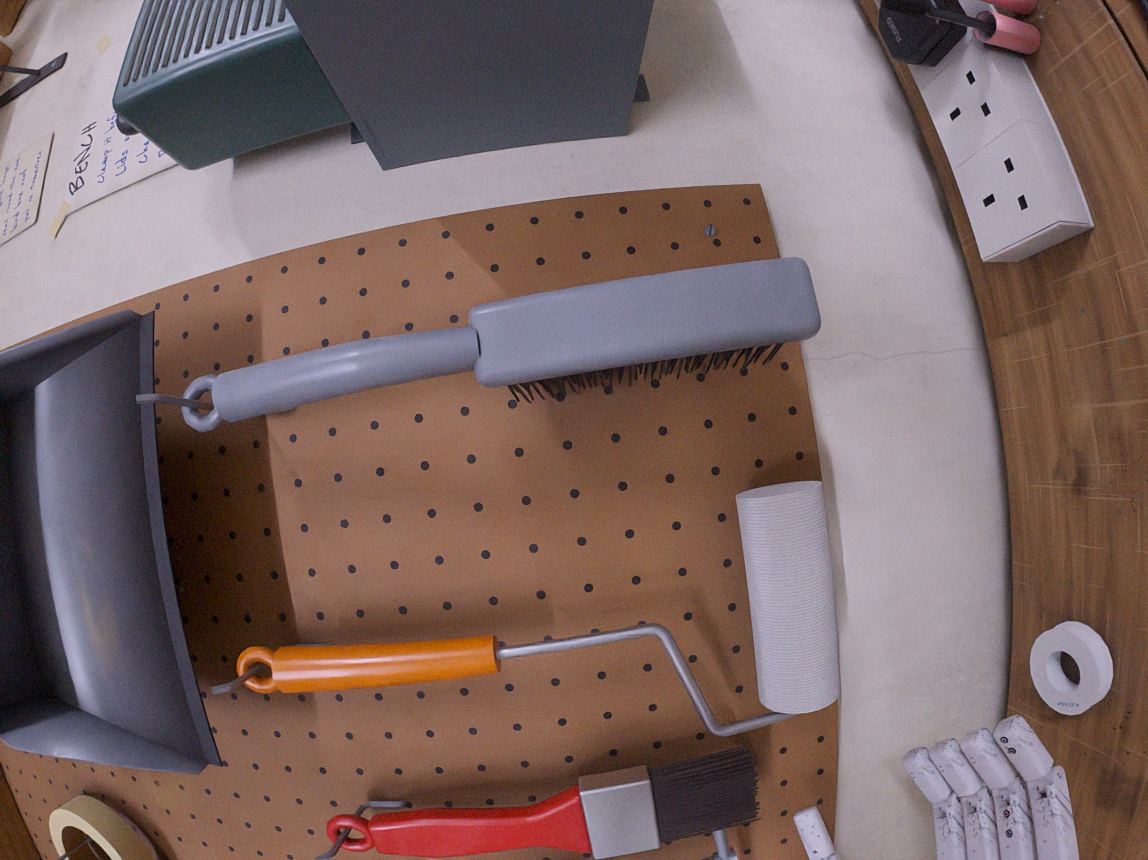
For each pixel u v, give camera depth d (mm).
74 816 201
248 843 237
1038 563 236
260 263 262
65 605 207
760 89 301
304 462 255
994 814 143
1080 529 203
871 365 289
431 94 230
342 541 253
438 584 252
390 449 257
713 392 261
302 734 244
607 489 257
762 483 258
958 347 292
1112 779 152
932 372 290
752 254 267
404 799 243
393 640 250
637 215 267
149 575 194
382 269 263
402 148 272
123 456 199
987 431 288
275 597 250
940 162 270
